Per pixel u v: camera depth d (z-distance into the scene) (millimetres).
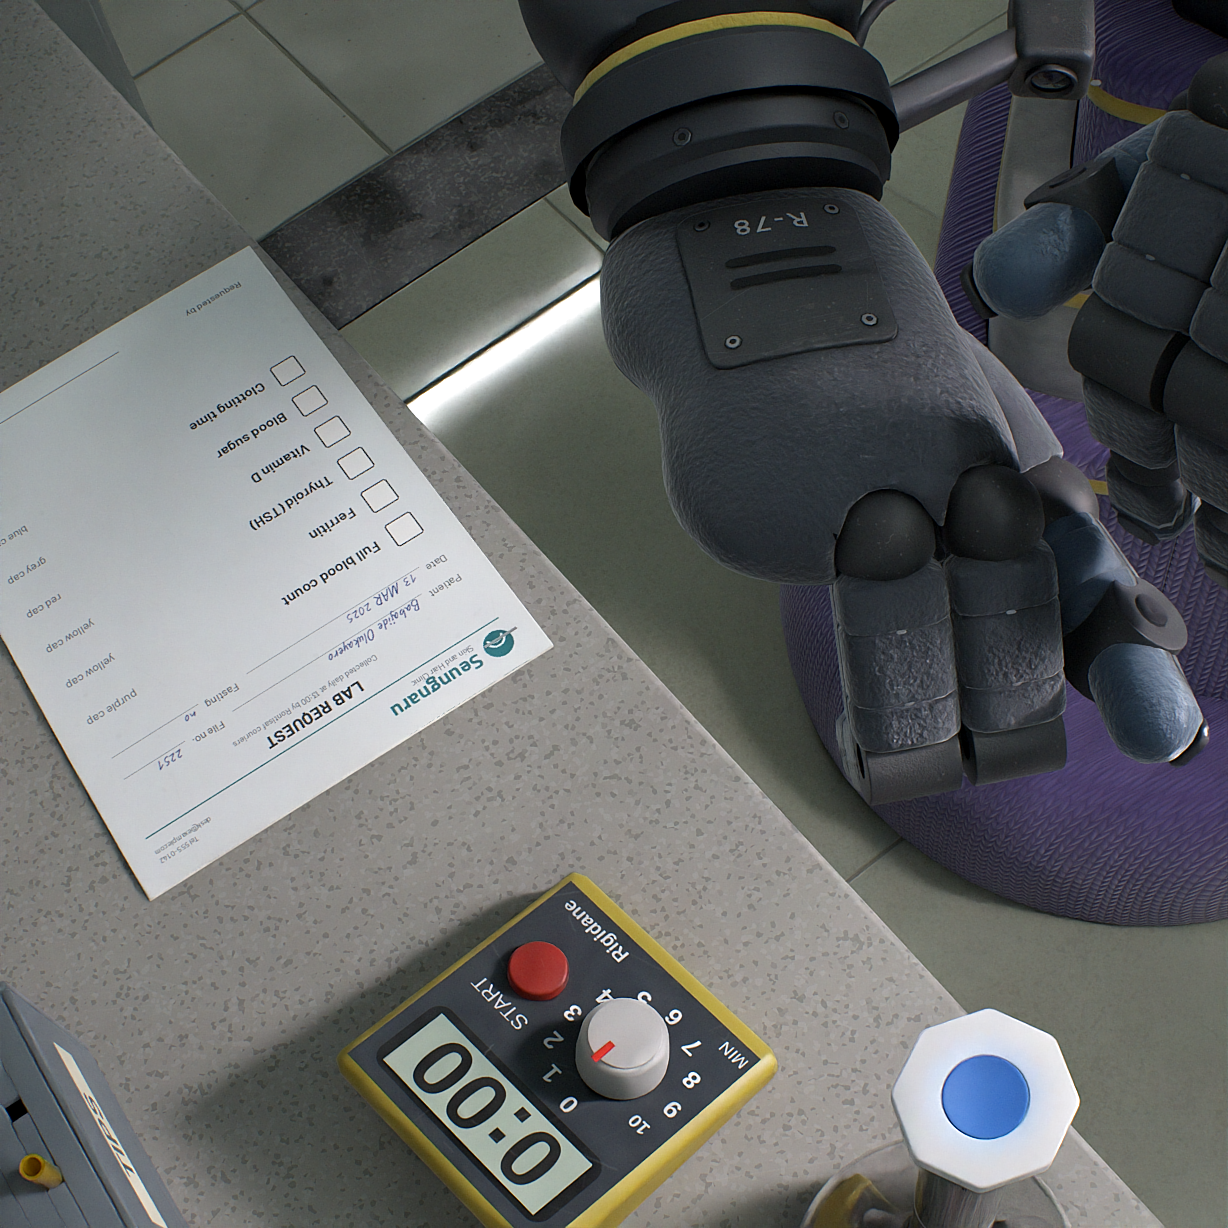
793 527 319
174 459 654
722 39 343
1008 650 326
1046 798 1301
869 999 539
